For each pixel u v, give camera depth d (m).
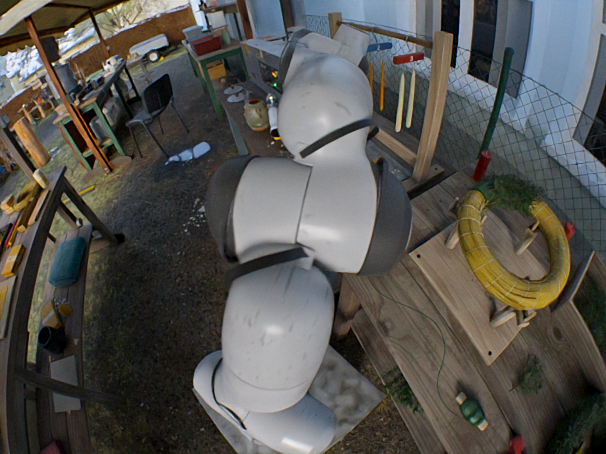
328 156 0.226
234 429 0.500
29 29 1.409
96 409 0.926
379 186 0.205
